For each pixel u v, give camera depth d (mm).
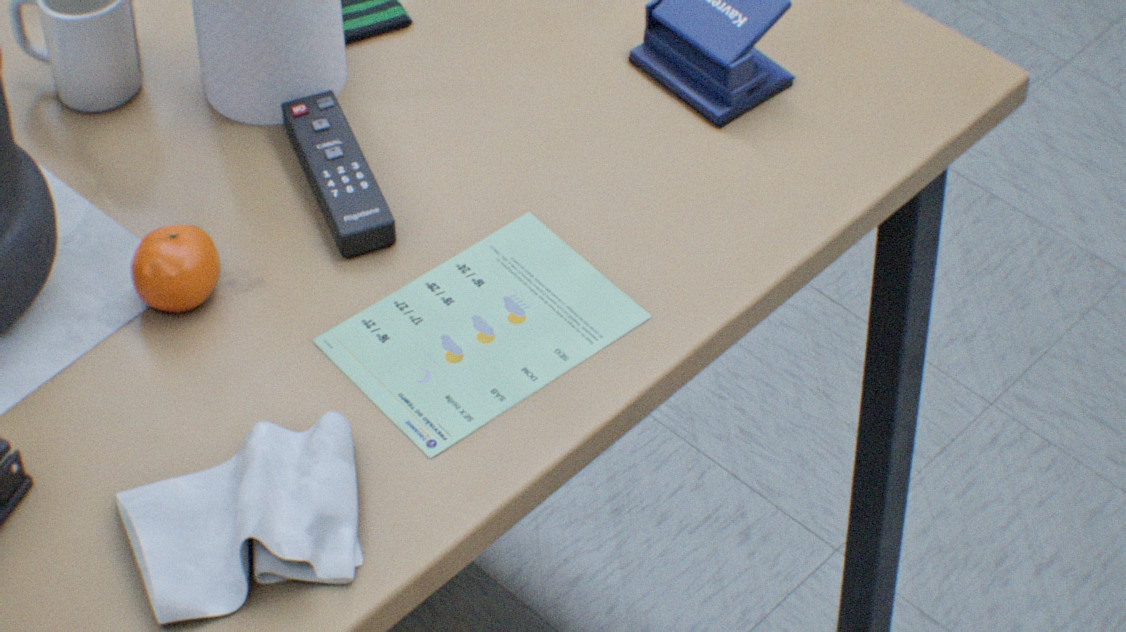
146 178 1770
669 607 2434
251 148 1793
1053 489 2539
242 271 1690
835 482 2557
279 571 1463
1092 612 2411
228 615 1455
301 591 1468
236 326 1648
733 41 1788
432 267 1688
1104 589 2433
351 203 1703
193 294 1635
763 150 1776
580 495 2553
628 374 1603
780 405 2645
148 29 1911
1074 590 2434
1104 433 2599
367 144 1793
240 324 1649
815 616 2420
